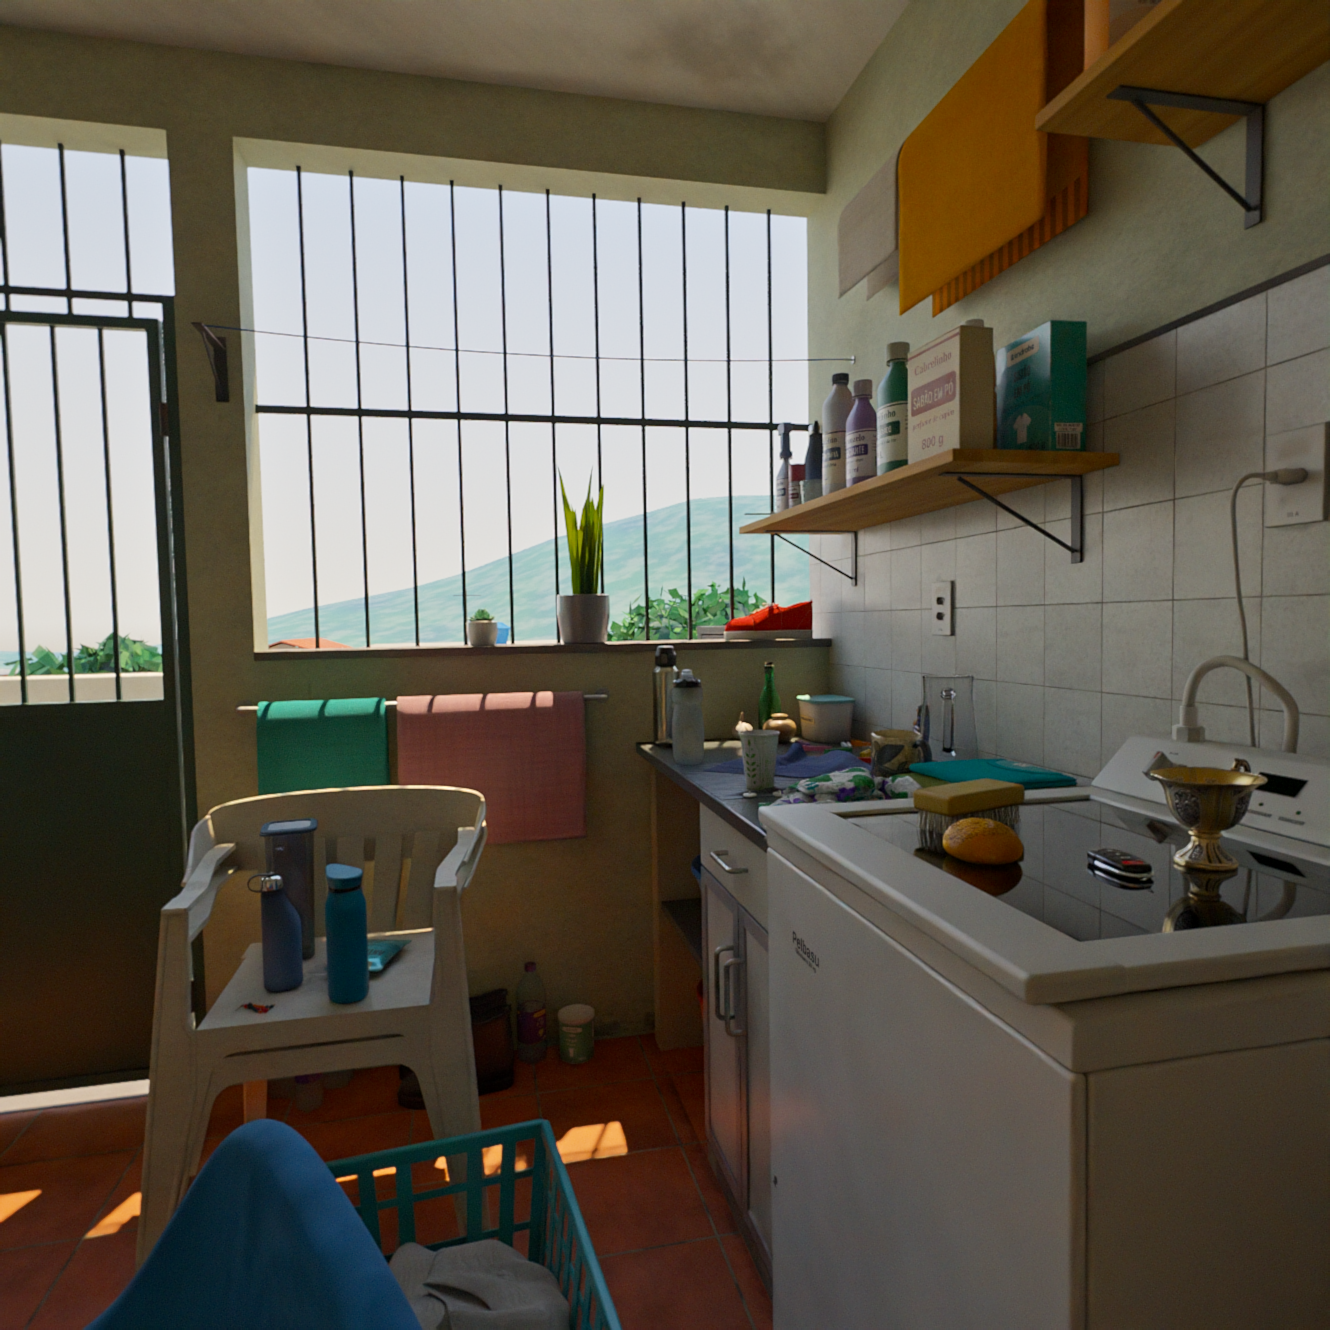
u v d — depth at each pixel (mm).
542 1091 2203
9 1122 2112
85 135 2147
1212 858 815
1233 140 1185
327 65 2200
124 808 2187
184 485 2172
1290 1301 595
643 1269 1593
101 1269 1620
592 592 2437
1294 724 1067
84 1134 2055
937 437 1443
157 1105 1498
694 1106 2123
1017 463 1369
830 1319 956
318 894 1991
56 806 2154
